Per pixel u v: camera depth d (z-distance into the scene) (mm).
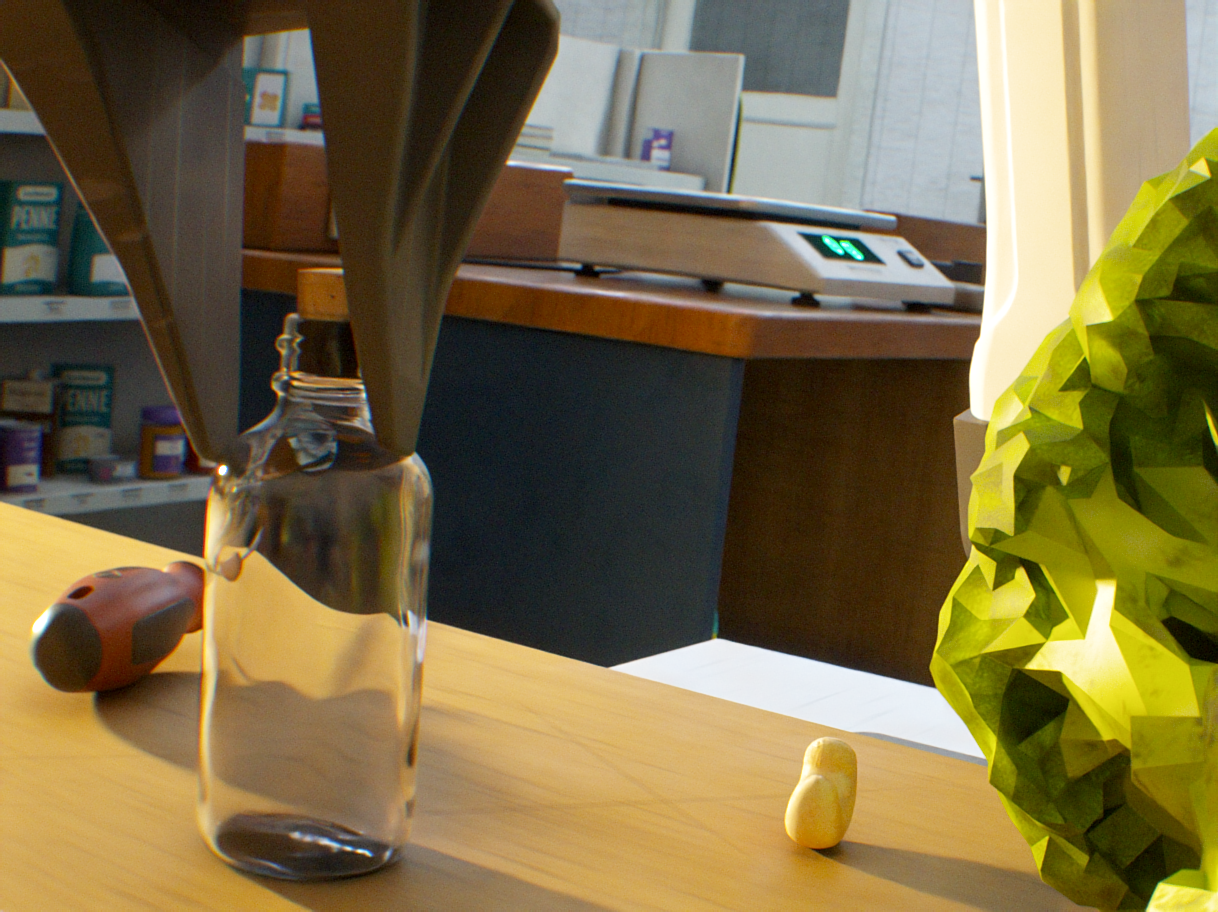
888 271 1928
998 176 545
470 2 290
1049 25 511
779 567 2279
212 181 302
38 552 528
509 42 311
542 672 475
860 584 2235
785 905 337
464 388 1728
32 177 2967
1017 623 301
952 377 2152
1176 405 306
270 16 310
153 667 408
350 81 259
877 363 2190
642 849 355
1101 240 536
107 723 378
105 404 3082
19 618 451
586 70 4343
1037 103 524
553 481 1696
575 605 1702
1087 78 514
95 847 309
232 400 311
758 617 2301
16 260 2764
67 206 3060
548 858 343
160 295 283
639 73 4458
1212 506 298
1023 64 521
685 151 4428
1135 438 306
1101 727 289
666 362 1629
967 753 740
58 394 2967
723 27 8193
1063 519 291
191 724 388
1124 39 510
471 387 1724
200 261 297
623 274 2085
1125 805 327
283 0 303
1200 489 300
